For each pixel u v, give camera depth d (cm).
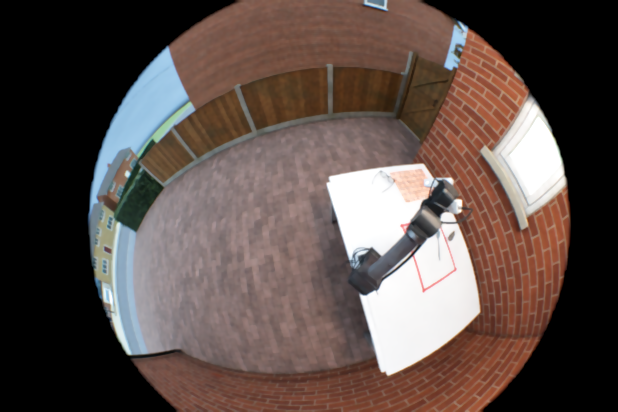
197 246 162.0
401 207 93.4
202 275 146.4
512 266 39.2
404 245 30.8
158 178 185.3
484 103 30.1
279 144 232.2
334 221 173.7
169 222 178.8
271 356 113.0
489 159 47.6
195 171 225.1
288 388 75.6
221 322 124.4
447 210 24.7
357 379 81.3
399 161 213.5
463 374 28.5
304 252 160.9
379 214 91.5
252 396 53.1
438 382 37.3
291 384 83.0
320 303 140.0
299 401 56.0
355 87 196.4
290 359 113.0
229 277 148.0
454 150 77.5
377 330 65.2
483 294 65.1
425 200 32.0
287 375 100.9
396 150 224.4
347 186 99.7
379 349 60.5
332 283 148.0
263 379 87.8
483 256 69.1
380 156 216.6
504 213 46.7
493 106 24.7
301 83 172.1
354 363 111.1
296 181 197.6
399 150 224.8
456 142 72.1
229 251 160.6
